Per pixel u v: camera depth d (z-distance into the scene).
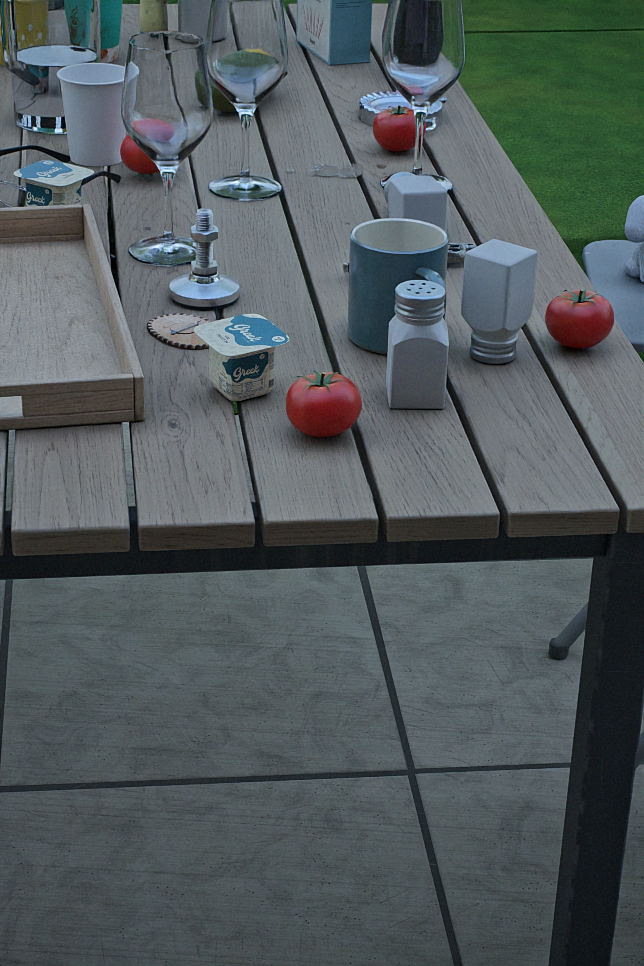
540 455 1.465
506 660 2.563
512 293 1.575
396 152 2.113
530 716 2.448
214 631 2.605
